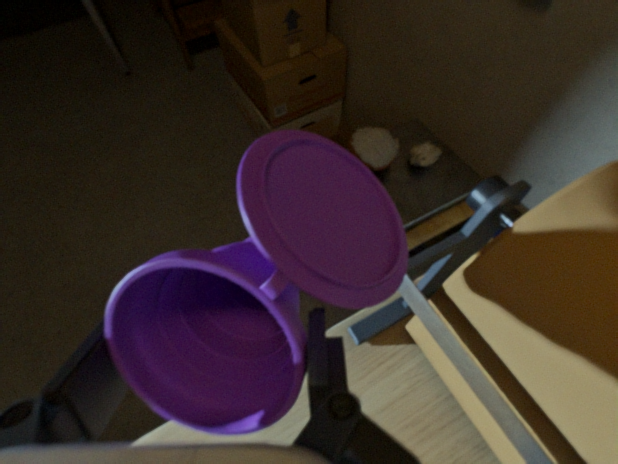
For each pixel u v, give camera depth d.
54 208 1.616
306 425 0.093
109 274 1.418
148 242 1.492
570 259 0.165
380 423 0.354
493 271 0.190
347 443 0.091
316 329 0.124
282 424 0.357
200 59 2.213
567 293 0.165
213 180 1.664
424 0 0.949
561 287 0.167
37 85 2.136
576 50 0.676
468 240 0.274
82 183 1.691
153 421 1.125
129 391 1.176
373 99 1.398
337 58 1.370
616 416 0.156
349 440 0.092
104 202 1.622
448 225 0.984
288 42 1.283
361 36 1.281
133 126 1.898
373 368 0.382
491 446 0.290
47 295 1.381
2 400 1.182
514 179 0.945
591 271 0.160
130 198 1.628
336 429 0.092
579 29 0.656
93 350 0.122
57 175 1.727
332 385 0.111
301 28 1.266
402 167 1.030
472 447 0.340
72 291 1.385
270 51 1.274
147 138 1.842
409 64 1.115
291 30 1.252
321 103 1.514
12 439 0.095
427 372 0.377
